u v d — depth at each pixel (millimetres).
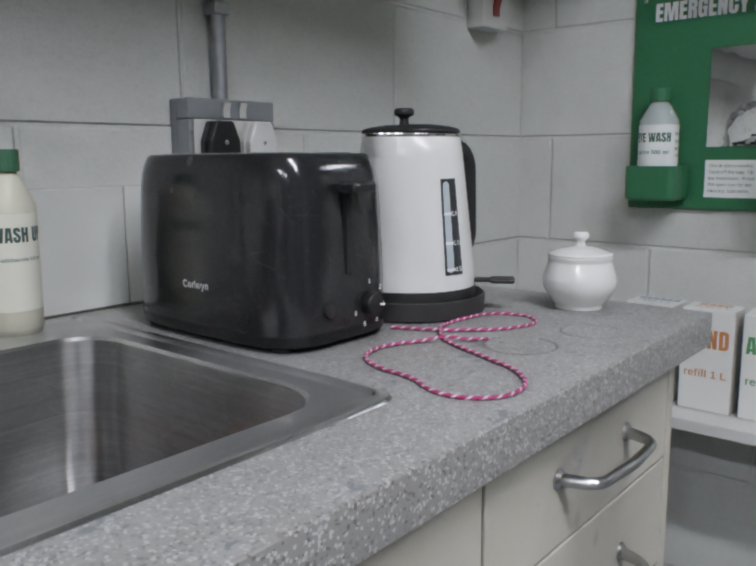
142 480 436
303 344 718
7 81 829
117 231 943
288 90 1146
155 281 821
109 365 788
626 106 1529
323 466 460
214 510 404
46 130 868
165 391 729
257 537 375
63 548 366
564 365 677
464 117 1513
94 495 417
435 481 475
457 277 872
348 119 1254
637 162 1457
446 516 563
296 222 701
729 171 1409
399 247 853
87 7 891
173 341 761
